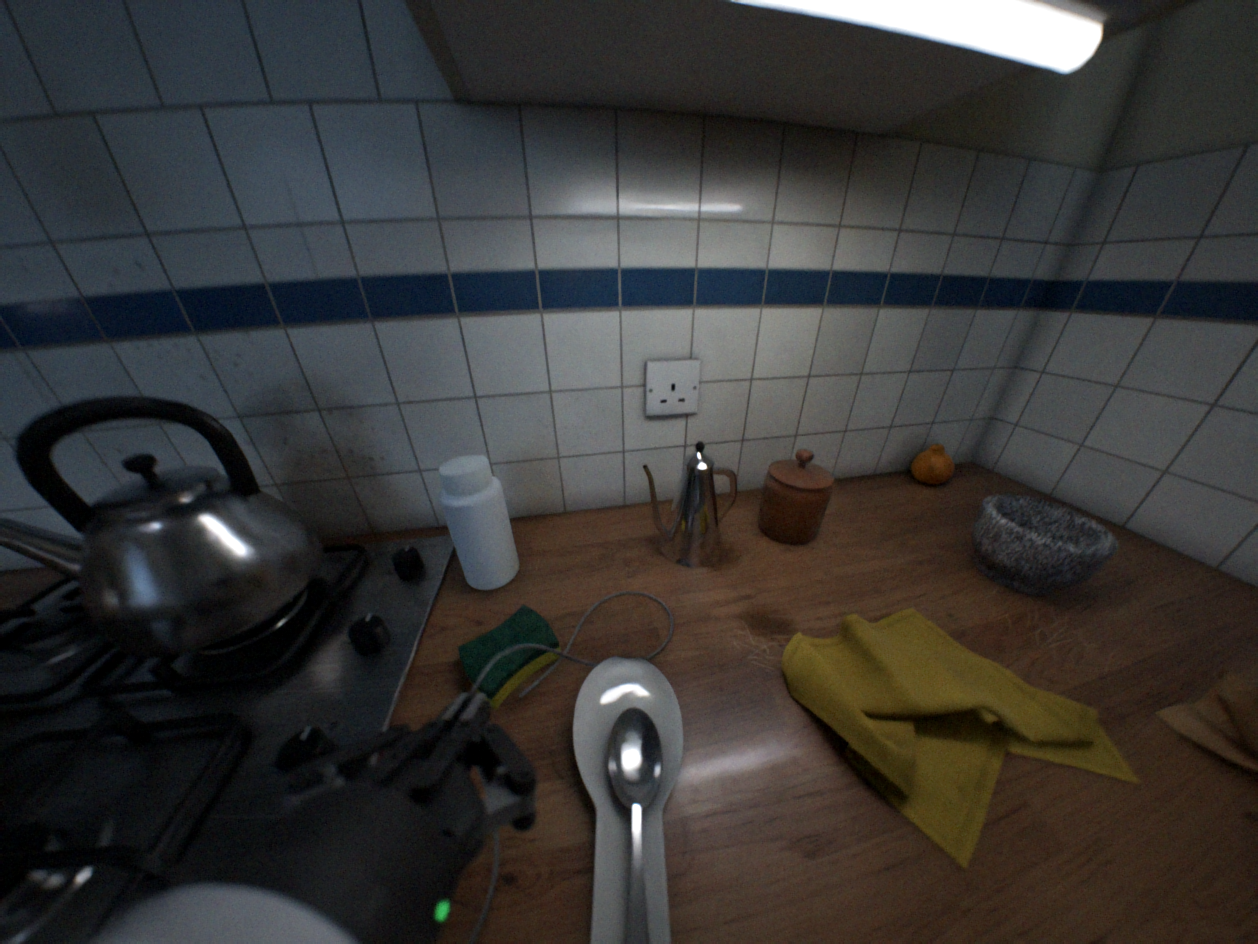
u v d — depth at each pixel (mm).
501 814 149
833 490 649
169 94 290
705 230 439
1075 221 522
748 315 501
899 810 235
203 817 225
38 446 255
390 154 347
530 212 396
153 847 197
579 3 224
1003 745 256
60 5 246
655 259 445
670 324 487
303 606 409
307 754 245
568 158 379
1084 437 554
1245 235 371
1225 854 190
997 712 262
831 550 498
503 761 170
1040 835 214
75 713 282
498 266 416
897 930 183
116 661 322
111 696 299
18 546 264
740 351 525
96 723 242
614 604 420
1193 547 442
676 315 483
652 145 387
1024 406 636
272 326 396
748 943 184
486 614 408
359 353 430
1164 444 464
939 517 561
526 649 337
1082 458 559
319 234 366
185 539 294
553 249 419
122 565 270
